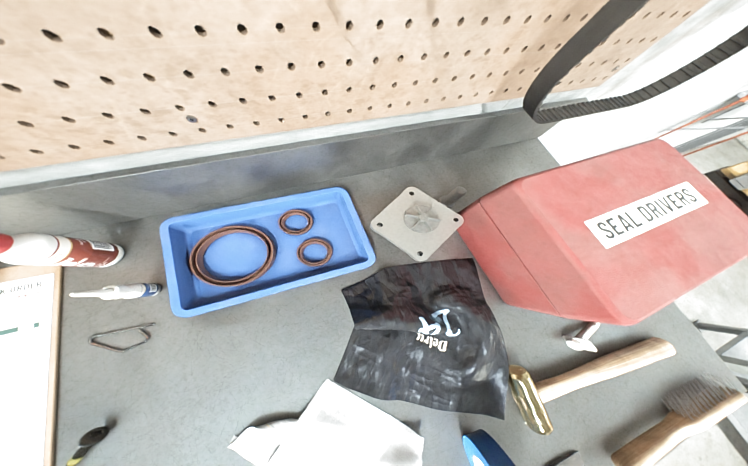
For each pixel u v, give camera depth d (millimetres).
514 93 273
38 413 210
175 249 264
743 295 1490
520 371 267
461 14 158
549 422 246
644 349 301
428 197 298
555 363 298
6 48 106
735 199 541
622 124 600
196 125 179
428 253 270
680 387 308
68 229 262
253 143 243
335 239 313
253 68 150
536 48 212
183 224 279
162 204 272
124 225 283
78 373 227
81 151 170
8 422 205
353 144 273
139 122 162
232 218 298
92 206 236
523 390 255
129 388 229
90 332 240
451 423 258
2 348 223
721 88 561
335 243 311
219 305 245
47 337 231
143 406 225
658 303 189
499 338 279
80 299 249
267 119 195
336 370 260
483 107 313
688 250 214
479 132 346
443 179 381
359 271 305
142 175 215
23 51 109
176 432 222
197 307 243
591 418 281
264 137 239
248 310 269
